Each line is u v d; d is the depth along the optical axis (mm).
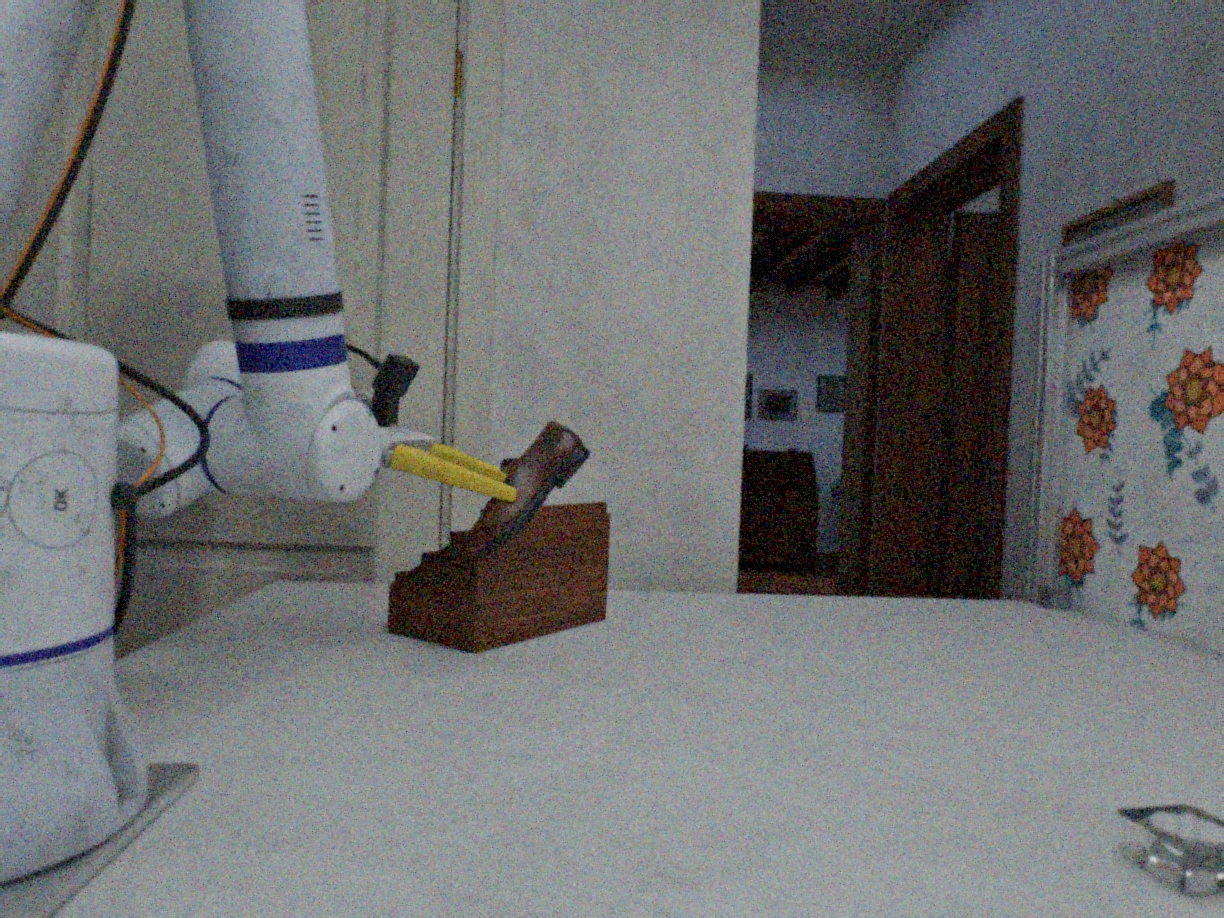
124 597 565
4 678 446
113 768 514
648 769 656
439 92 1521
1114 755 721
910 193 3271
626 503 1559
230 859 493
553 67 1530
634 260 1547
